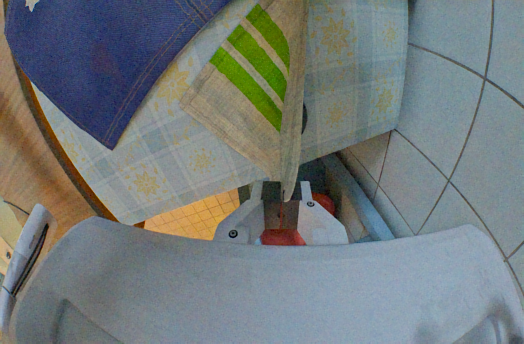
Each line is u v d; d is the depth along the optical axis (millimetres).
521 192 63
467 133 142
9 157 133
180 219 1349
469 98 125
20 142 142
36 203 221
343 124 236
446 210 201
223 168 229
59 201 249
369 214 408
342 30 163
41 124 165
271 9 139
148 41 125
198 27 133
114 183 195
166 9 114
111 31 105
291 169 87
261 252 52
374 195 428
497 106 86
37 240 186
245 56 160
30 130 149
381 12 153
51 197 235
